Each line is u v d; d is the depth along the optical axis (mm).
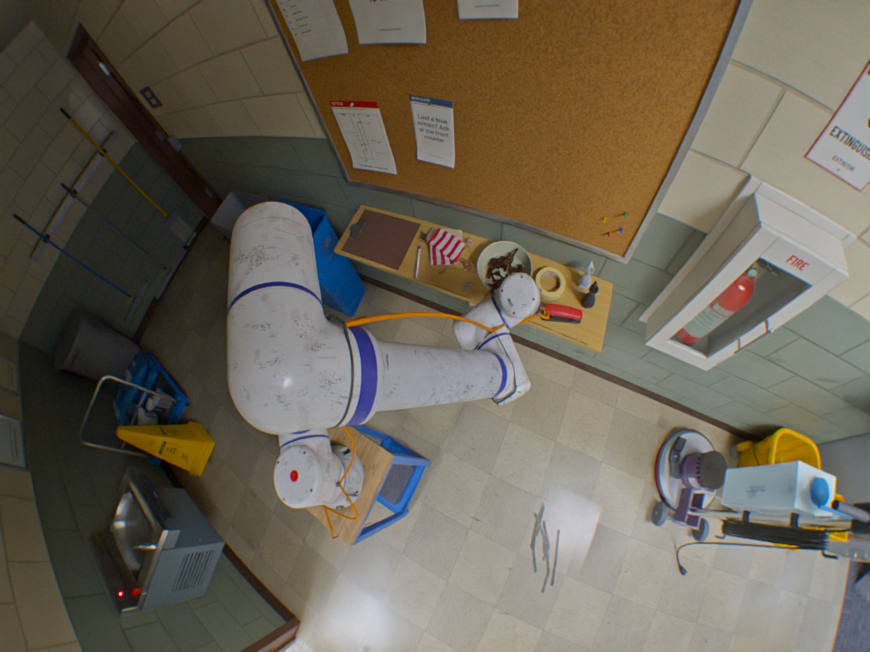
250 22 738
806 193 376
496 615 1319
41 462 981
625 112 533
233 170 1741
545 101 618
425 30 593
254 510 1800
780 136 351
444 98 743
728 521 849
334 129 1036
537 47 523
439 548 1524
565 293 1040
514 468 1610
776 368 783
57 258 1752
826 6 154
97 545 897
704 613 1013
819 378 654
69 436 1343
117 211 2194
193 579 1113
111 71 1592
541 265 1103
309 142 1183
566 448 1584
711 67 356
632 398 1590
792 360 703
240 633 1118
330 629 1427
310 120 1061
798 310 481
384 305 2197
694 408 1371
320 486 739
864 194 268
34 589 501
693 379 1175
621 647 1086
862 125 208
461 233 1211
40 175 1432
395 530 1607
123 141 2033
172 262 2931
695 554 1161
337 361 344
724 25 291
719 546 1129
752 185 454
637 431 1514
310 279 381
